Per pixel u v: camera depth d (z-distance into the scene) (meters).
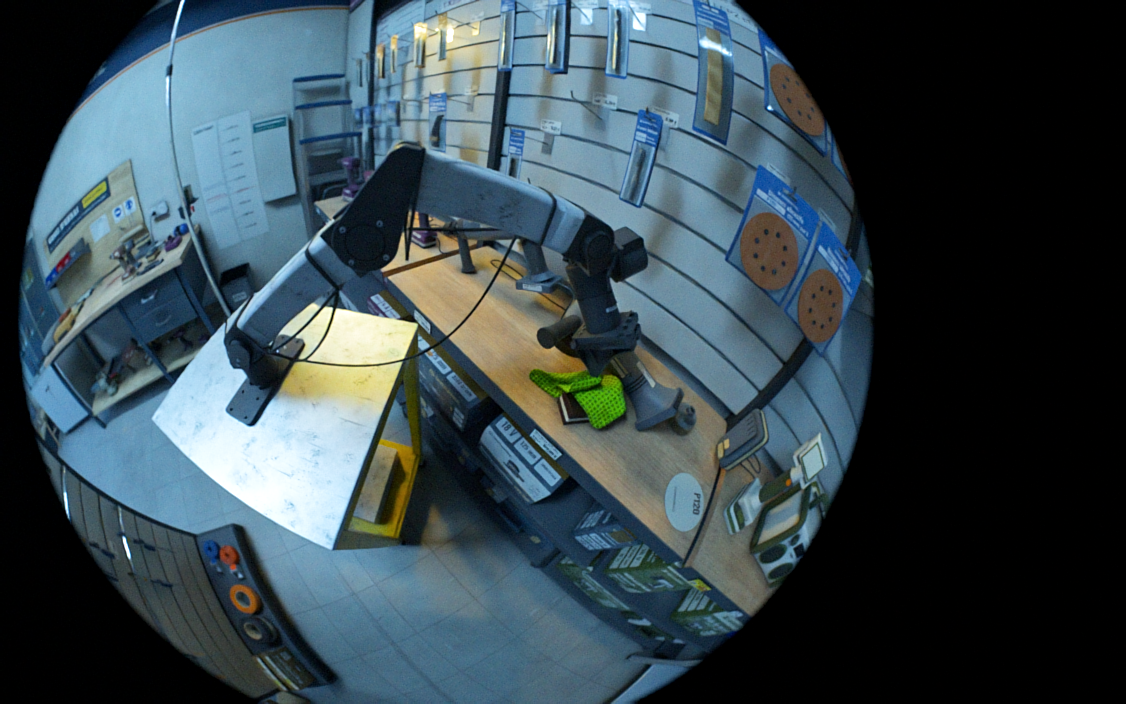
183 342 1.225
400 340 0.494
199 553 0.452
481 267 0.800
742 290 0.303
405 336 0.503
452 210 0.232
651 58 0.235
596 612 0.457
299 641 0.338
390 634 0.491
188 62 0.466
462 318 0.614
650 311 0.523
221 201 1.326
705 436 0.358
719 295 0.357
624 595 0.324
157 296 0.873
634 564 0.327
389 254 0.233
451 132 0.818
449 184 0.213
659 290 0.486
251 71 0.874
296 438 0.325
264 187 1.465
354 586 0.657
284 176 1.518
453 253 0.866
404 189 0.195
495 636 0.496
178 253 0.916
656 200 0.414
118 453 0.607
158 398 1.082
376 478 0.808
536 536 0.735
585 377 0.394
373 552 0.798
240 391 0.356
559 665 0.295
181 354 1.217
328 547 0.217
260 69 0.906
